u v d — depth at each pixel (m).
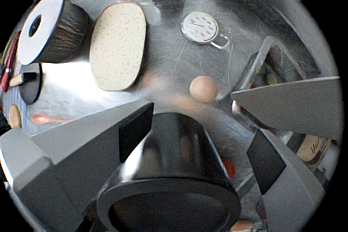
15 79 0.163
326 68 0.130
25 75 0.173
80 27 0.176
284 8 0.118
